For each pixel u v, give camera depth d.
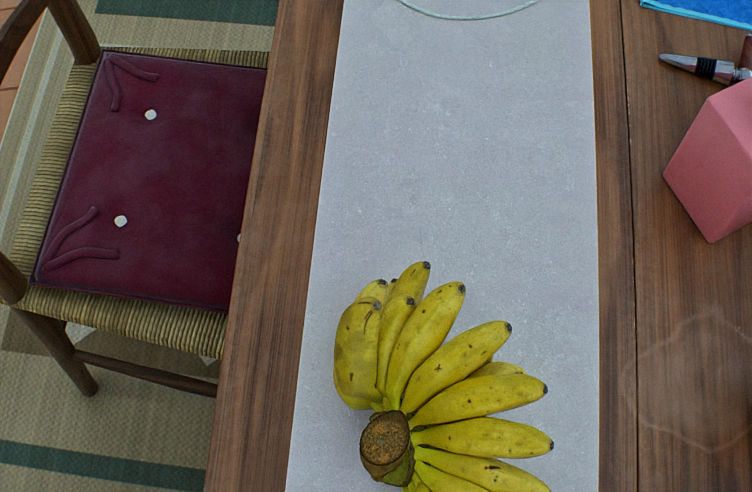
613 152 0.818
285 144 0.809
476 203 0.789
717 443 0.709
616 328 0.748
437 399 0.634
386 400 0.662
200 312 1.059
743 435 0.712
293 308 0.746
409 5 0.872
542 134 0.820
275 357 0.729
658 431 0.712
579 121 0.828
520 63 0.852
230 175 1.094
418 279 0.683
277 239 0.771
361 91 0.833
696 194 0.766
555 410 0.716
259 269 0.759
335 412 0.710
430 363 0.641
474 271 0.763
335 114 0.821
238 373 0.722
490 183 0.798
